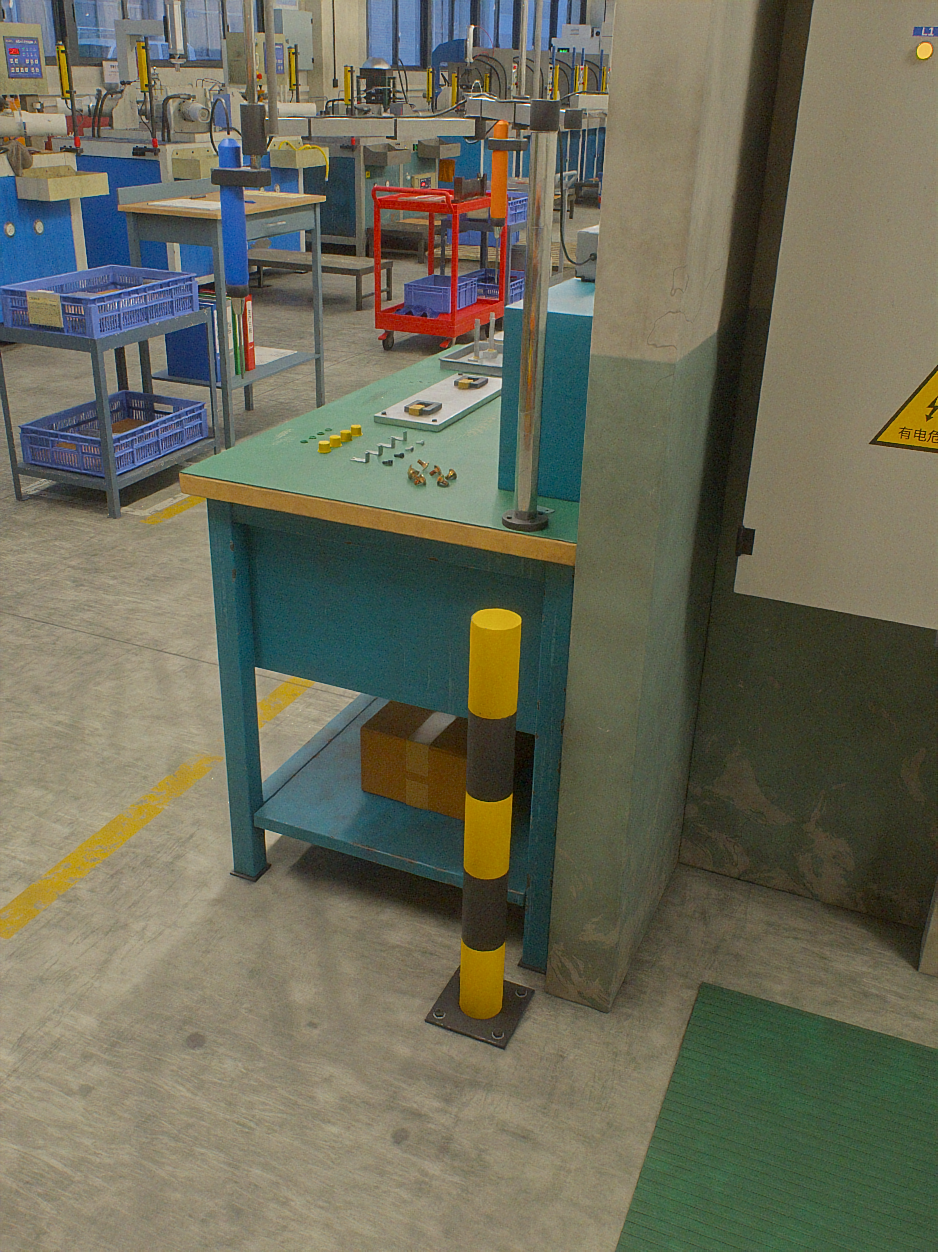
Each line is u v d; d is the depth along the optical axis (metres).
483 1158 1.782
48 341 4.007
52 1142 1.789
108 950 2.176
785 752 2.257
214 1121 1.832
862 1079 1.935
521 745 2.442
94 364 3.966
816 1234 1.673
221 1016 2.033
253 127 1.727
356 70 12.226
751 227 1.862
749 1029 2.028
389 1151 1.790
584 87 14.342
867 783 2.213
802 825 2.304
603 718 1.827
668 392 1.584
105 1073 1.913
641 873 2.091
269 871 2.400
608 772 1.863
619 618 1.748
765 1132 1.833
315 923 2.259
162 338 6.914
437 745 2.268
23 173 6.301
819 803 2.270
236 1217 1.681
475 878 1.907
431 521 1.838
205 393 5.805
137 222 4.558
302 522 1.983
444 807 2.308
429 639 2.029
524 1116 1.856
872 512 1.755
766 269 1.929
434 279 7.168
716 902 2.346
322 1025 2.020
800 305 1.682
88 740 2.840
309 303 8.027
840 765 2.221
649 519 1.667
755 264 1.933
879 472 1.728
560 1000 2.089
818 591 1.836
